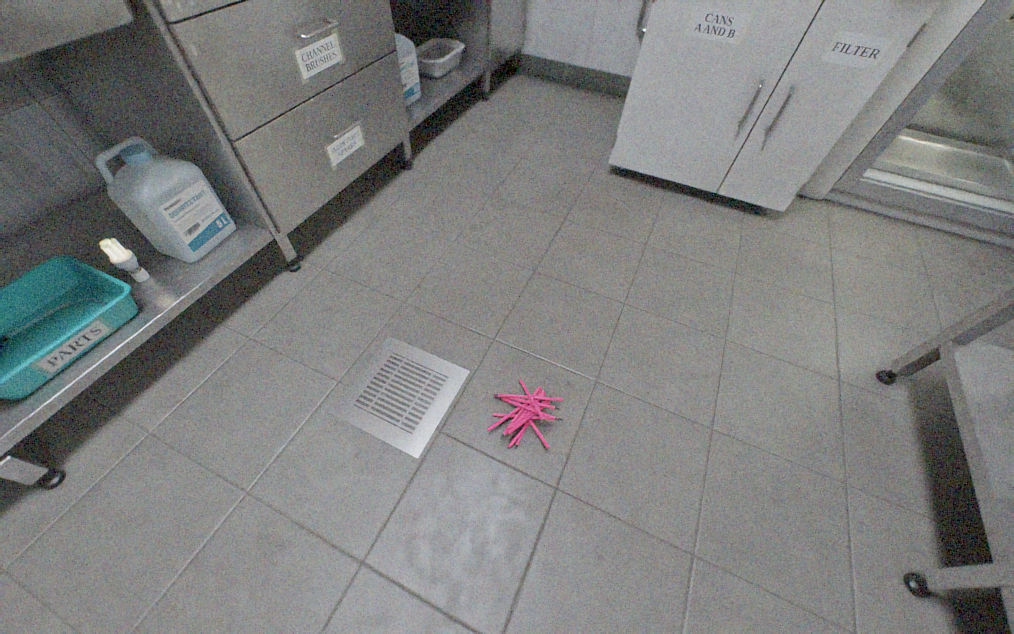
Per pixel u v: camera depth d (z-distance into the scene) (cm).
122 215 109.4
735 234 140.9
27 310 87.6
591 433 94.2
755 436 95.3
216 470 85.9
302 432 91.7
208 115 82.9
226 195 104.1
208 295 115.1
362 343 107.1
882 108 128.1
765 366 107.6
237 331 108.0
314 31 92.5
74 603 71.3
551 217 142.8
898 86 122.9
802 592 76.5
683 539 81.3
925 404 102.4
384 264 125.4
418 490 85.0
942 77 117.6
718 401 100.6
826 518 84.8
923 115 159.4
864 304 122.8
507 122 183.7
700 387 102.9
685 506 85.1
